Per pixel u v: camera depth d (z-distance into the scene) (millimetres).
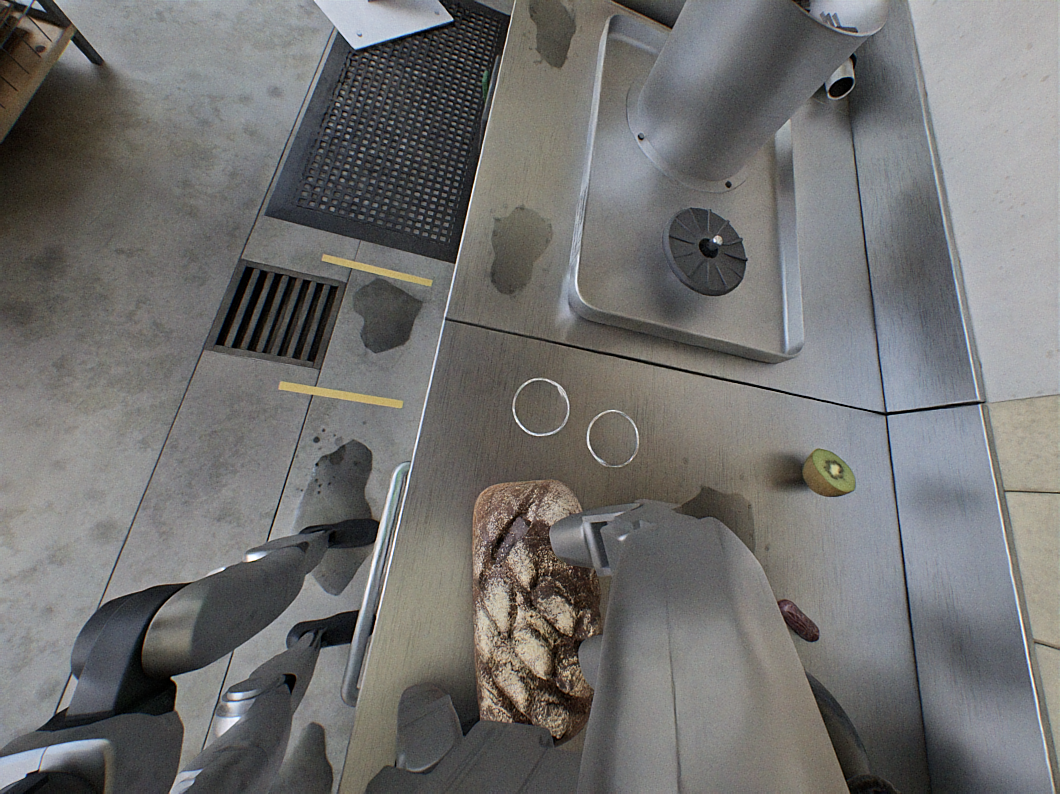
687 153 471
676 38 414
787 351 475
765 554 411
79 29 1165
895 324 523
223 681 919
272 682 666
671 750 54
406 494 325
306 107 1317
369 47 1436
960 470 428
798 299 478
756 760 51
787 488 440
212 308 1094
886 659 424
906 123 562
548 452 369
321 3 1411
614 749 57
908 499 470
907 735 410
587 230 436
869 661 418
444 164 1415
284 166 1246
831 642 409
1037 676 351
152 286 1064
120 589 903
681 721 57
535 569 248
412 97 1442
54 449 927
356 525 1045
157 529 947
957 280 465
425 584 313
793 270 494
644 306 434
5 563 859
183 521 965
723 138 442
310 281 1195
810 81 381
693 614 71
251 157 1224
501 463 353
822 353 507
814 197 580
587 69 505
